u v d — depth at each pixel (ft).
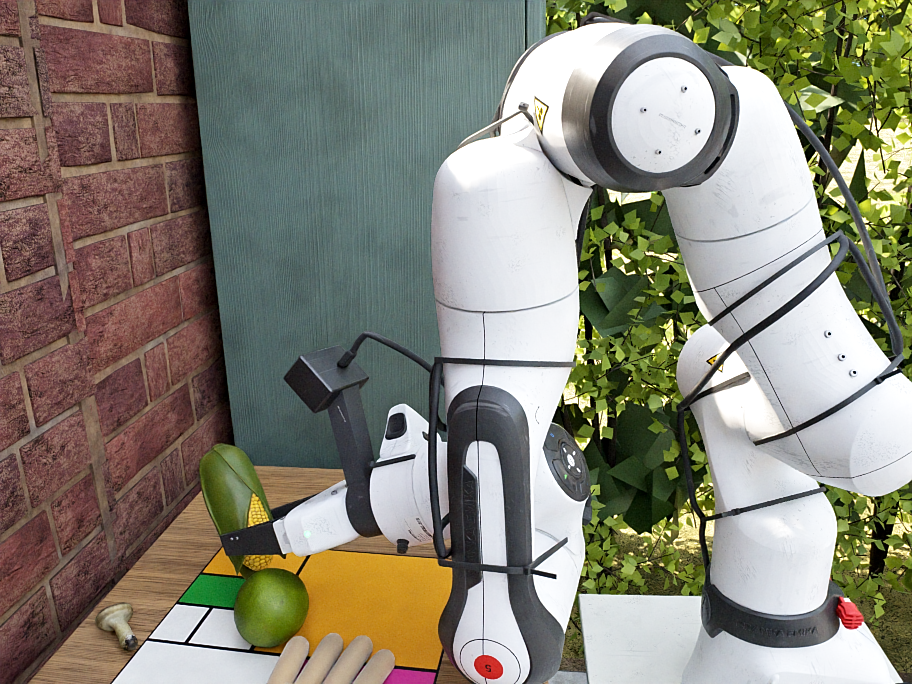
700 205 1.826
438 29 3.081
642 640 2.834
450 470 1.803
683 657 2.737
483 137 3.190
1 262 2.274
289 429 3.714
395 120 3.212
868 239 1.989
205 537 3.019
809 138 1.989
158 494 3.239
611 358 5.956
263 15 3.145
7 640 2.299
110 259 2.842
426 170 3.260
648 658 2.738
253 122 3.285
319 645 2.269
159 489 3.247
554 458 1.980
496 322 1.750
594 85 1.460
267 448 3.761
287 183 3.349
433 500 1.840
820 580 2.237
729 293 1.922
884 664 2.365
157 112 3.160
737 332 1.974
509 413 1.726
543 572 1.767
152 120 3.122
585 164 1.564
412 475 2.132
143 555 2.897
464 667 1.906
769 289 1.871
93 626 2.484
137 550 3.077
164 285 3.263
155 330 3.198
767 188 1.762
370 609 2.566
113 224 2.861
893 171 5.323
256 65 3.210
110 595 2.650
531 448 1.775
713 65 1.496
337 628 2.471
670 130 1.463
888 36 5.197
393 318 3.478
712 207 1.811
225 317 3.577
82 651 2.364
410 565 2.814
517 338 1.755
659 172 1.525
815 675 2.272
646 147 1.479
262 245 3.448
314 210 3.371
